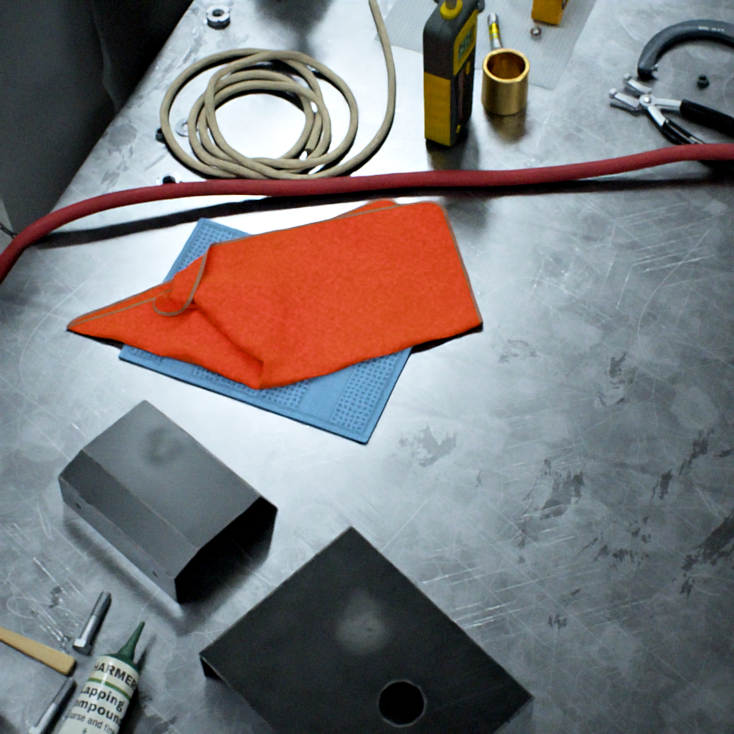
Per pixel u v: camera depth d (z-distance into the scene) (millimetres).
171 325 1501
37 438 1440
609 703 1279
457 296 1513
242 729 1276
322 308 1507
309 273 1531
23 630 1331
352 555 1311
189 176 1614
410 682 1245
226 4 1757
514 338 1487
